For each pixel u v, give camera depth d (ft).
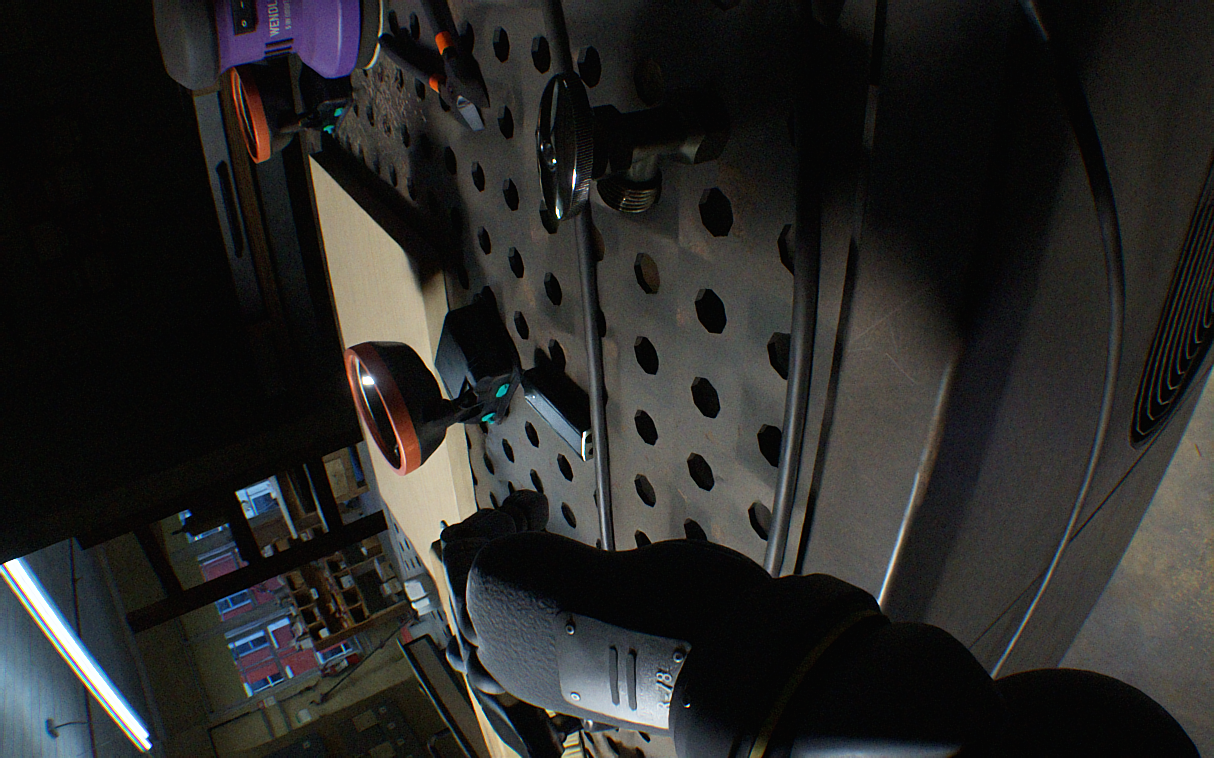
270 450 6.658
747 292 0.880
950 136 0.591
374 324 2.199
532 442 1.612
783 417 0.900
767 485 0.969
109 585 23.456
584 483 1.448
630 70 0.918
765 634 0.524
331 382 7.238
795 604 0.542
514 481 1.788
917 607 0.946
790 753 0.484
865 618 0.568
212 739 20.262
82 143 6.423
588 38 0.966
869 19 0.615
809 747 0.465
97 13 6.001
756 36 0.731
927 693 0.431
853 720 0.446
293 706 22.002
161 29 1.342
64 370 7.256
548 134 0.718
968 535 0.987
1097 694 0.397
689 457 1.108
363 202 1.950
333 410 6.916
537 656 0.664
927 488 0.758
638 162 0.795
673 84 0.861
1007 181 0.581
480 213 1.441
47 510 5.458
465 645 0.760
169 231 7.488
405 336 1.939
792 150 0.748
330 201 2.218
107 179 6.789
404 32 1.485
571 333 1.285
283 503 20.624
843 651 0.518
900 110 0.623
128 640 22.775
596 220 1.101
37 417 6.603
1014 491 1.046
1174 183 0.987
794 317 0.792
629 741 1.785
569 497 1.535
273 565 7.385
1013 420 0.890
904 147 0.634
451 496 2.092
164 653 23.211
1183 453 2.946
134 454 6.188
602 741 1.977
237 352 7.715
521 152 1.223
